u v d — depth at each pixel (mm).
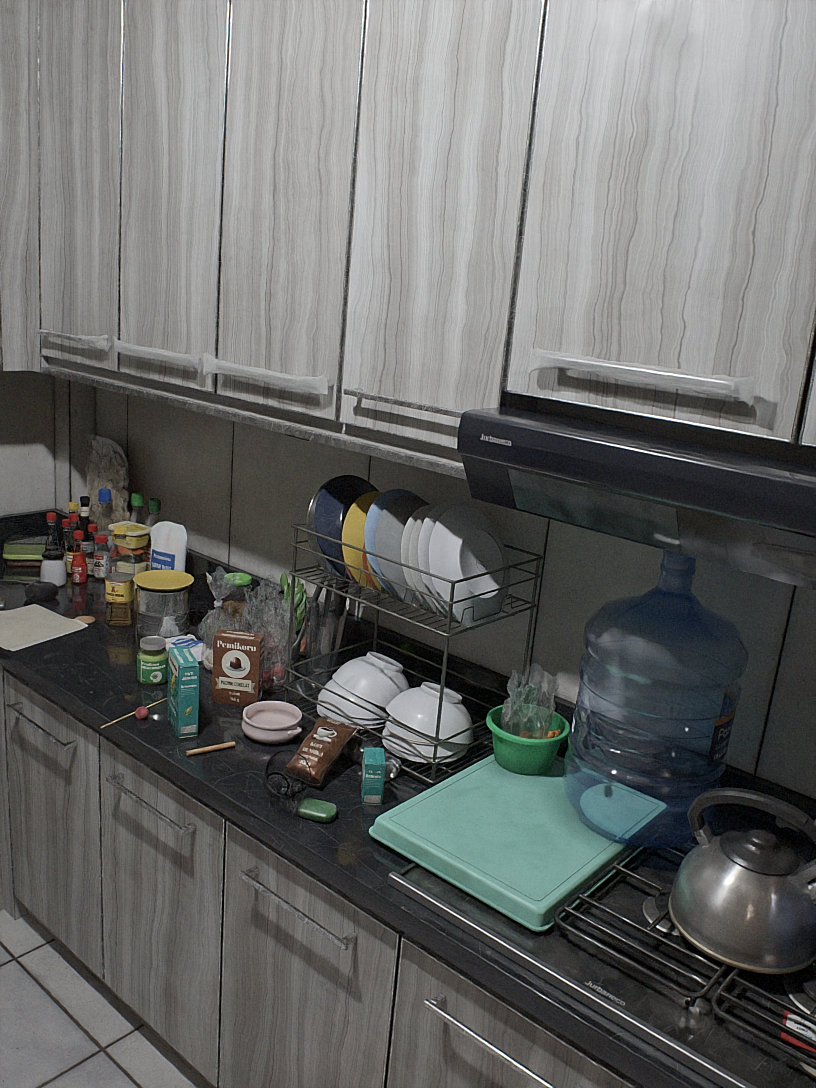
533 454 1326
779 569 1165
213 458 2574
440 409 1541
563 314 1404
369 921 1509
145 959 2019
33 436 2885
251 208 1812
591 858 1515
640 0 1249
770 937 1274
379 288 1631
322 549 1905
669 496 1203
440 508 1791
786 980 1322
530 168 1400
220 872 1770
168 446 2702
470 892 1447
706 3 1193
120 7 1985
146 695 2039
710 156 1223
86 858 2123
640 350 1332
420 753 1807
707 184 1232
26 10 2220
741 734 1693
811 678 1594
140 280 2083
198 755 1812
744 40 1170
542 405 1577
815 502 1082
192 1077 2028
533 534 1923
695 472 1174
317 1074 1671
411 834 1541
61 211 2252
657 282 1299
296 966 1659
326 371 1747
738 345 1239
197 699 1860
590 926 1370
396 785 1770
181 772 1766
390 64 1540
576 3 1310
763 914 1278
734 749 1706
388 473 2159
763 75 1162
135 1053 2075
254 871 1677
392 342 1631
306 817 1629
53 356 2376
